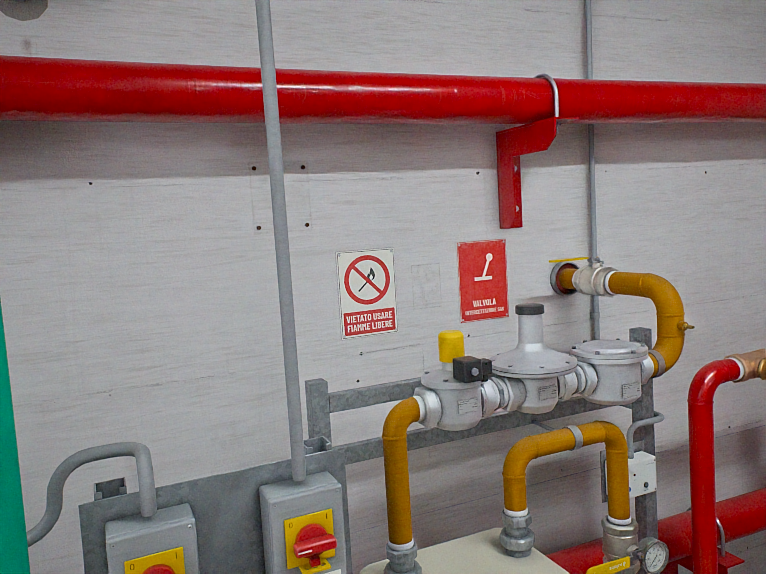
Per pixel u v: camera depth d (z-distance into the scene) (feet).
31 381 4.527
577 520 6.589
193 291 4.925
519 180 6.035
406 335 5.680
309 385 4.513
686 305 7.021
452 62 5.698
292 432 3.132
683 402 7.090
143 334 4.800
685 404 7.104
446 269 5.802
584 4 6.230
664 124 6.734
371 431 5.600
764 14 7.204
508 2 5.890
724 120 6.345
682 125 6.834
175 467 4.953
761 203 7.385
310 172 5.238
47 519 2.965
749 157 7.261
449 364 4.351
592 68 6.216
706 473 5.709
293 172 5.181
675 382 7.025
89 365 4.667
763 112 6.431
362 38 5.348
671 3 6.664
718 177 7.092
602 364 4.785
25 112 3.925
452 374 4.330
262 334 5.160
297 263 5.240
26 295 4.482
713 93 6.100
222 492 3.145
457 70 5.723
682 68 6.782
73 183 4.555
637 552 4.962
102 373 4.705
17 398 4.500
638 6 6.495
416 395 4.372
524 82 5.296
